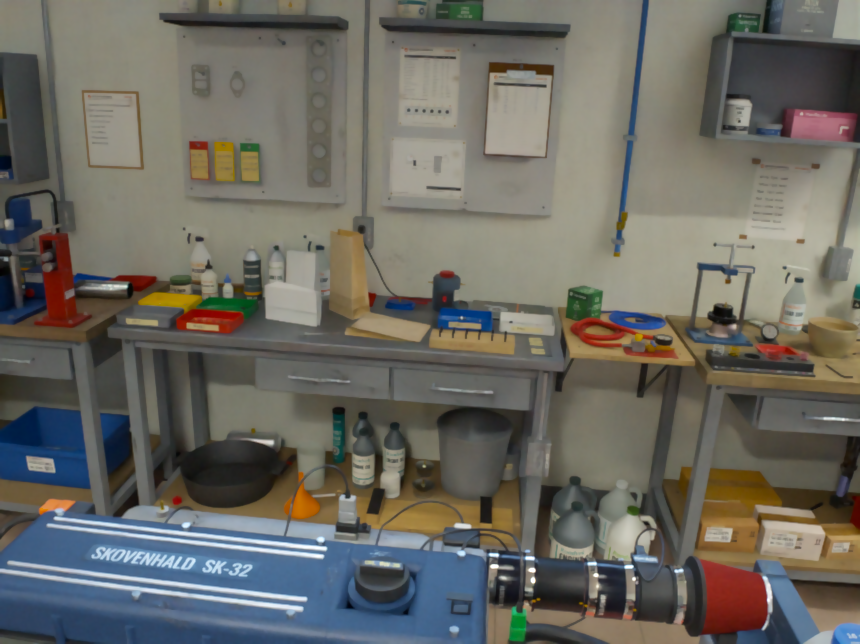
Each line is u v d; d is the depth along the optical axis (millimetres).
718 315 2406
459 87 2504
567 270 2707
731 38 2219
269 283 2605
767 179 2529
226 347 2314
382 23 2339
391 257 2759
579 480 2662
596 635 2289
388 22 2337
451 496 2702
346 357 2283
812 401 2171
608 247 2664
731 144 2506
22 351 2343
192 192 2718
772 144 2492
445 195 2625
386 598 789
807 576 2365
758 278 2643
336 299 2542
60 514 916
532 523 2398
